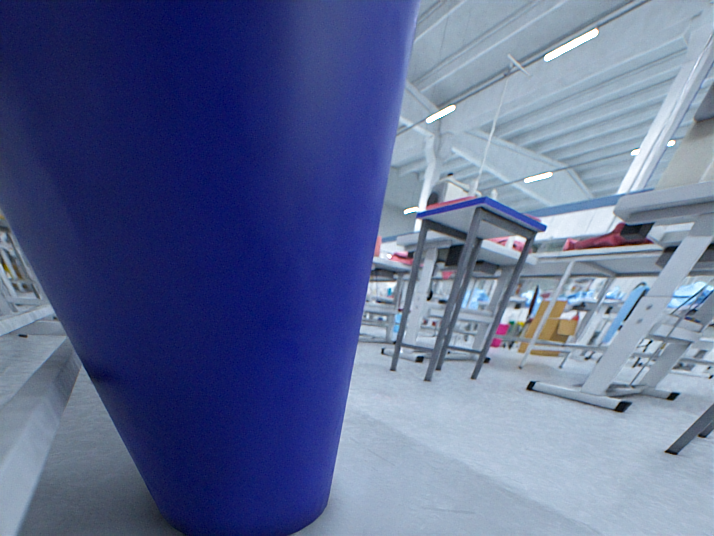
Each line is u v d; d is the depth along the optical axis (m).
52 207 0.167
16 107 0.142
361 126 0.178
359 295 0.266
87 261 0.181
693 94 6.986
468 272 1.627
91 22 0.122
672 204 1.050
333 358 0.274
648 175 7.859
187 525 0.370
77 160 0.150
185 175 0.154
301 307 0.220
